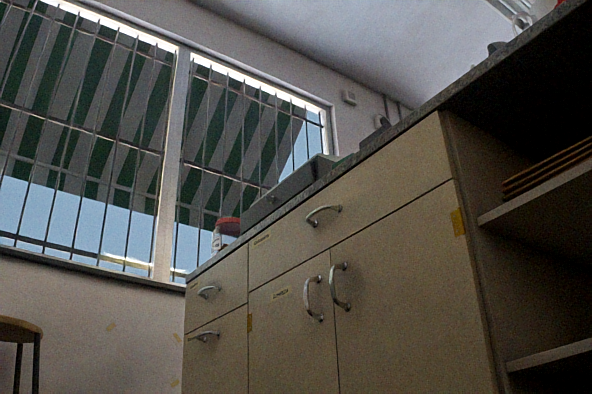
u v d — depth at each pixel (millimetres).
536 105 1029
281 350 1258
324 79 3669
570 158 799
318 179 1372
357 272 1104
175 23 3011
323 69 3718
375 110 3892
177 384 2081
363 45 3579
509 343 816
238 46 3263
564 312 985
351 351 1050
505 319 838
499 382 770
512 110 1043
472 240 896
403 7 3278
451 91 1006
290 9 3276
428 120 1045
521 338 845
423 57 3692
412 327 933
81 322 1956
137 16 2850
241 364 1397
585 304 1066
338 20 3370
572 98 1008
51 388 1773
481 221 905
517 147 1165
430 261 941
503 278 889
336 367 1074
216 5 3219
